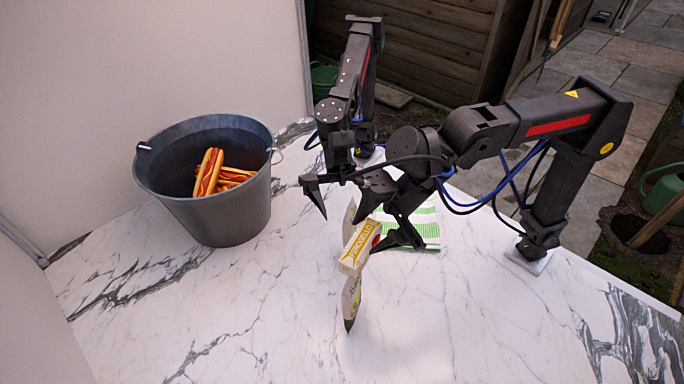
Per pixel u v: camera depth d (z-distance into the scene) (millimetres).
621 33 3810
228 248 917
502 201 2073
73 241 938
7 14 645
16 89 705
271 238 939
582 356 718
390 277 852
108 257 901
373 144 1167
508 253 877
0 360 440
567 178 652
